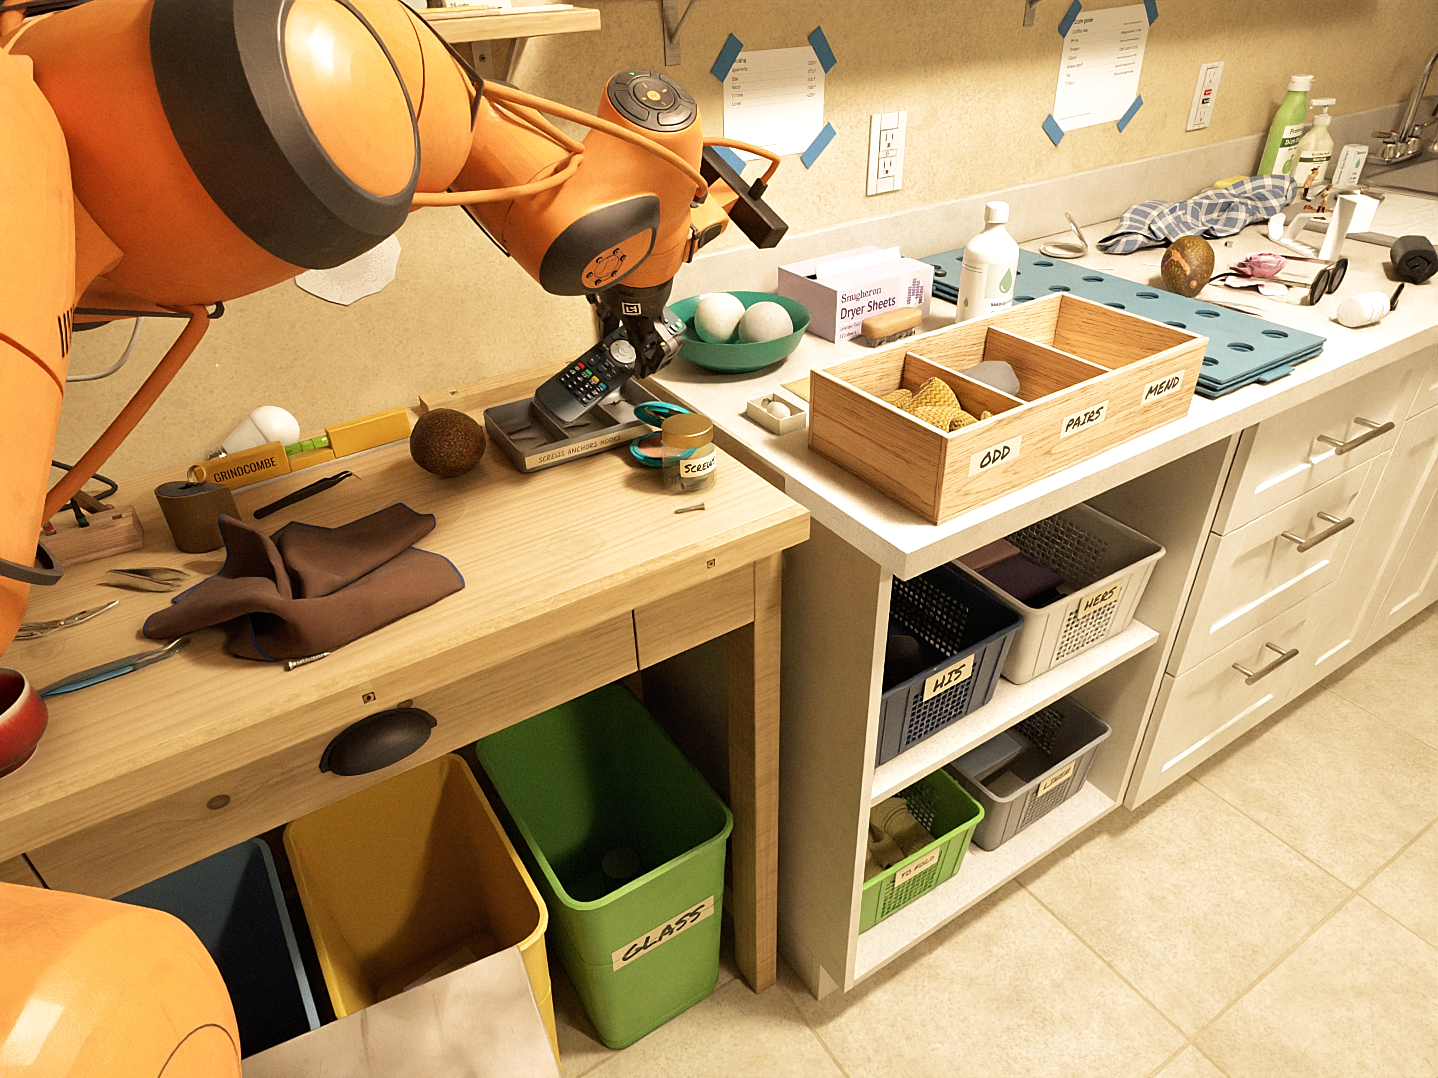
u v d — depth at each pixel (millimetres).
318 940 1103
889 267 1312
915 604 1448
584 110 1135
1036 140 1575
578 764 1510
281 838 1389
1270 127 1924
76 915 204
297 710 717
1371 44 1985
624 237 699
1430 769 1781
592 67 1116
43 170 274
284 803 798
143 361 1000
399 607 792
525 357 1244
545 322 1236
